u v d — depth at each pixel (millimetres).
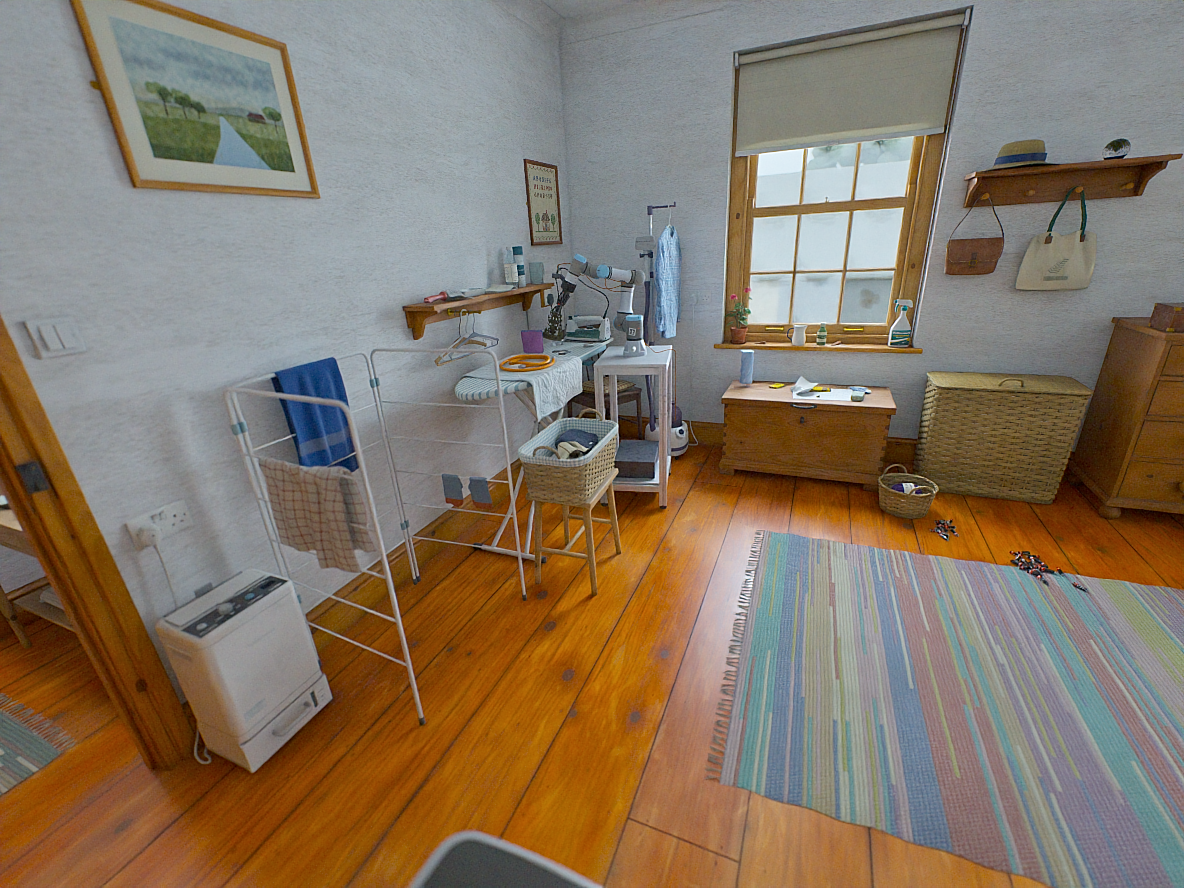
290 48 1656
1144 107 2315
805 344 3252
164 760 1519
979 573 2179
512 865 800
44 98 1159
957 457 2758
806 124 2877
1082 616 1914
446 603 2194
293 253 1735
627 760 1487
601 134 3257
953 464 2779
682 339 3520
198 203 1461
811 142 2897
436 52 2240
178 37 1372
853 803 1337
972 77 2500
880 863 1212
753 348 3328
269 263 1664
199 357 1503
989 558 2281
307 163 1737
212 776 1511
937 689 1649
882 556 2328
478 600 2201
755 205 3210
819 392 3026
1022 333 2777
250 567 1708
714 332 3418
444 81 2302
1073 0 2285
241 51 1518
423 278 2306
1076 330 2684
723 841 1274
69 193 1213
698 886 1189
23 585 2199
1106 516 2508
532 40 2901
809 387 3051
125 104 1286
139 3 1289
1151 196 2405
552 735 1576
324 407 1781
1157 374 2245
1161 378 2245
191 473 1515
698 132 3041
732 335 3379
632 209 3345
